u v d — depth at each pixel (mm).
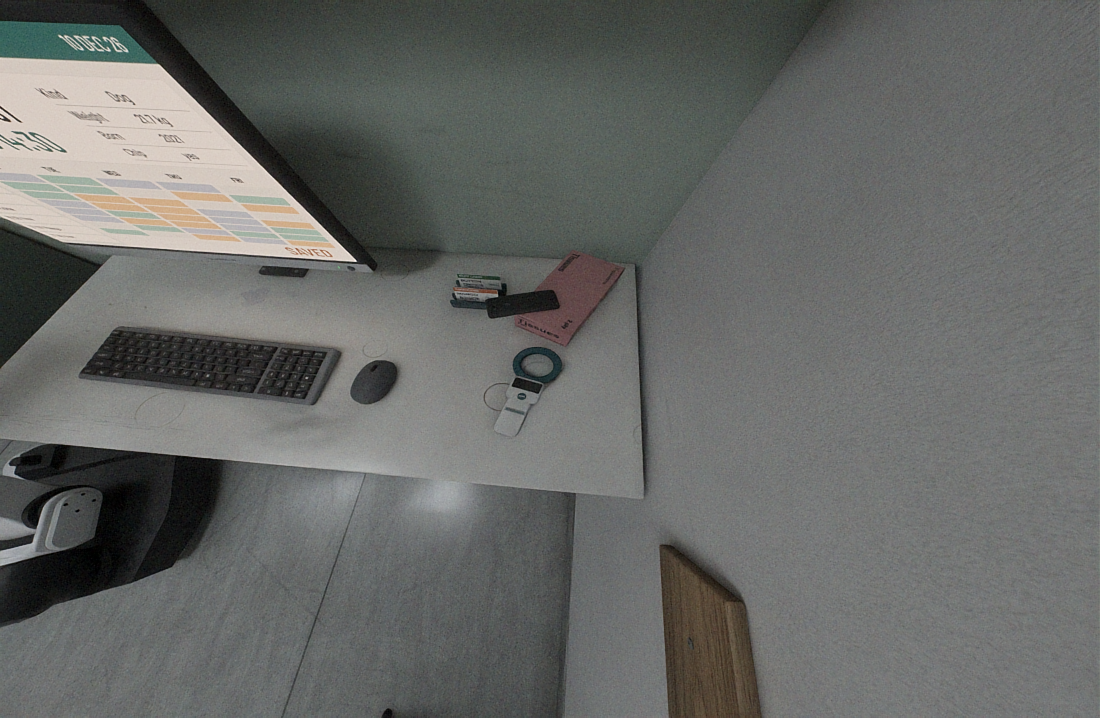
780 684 208
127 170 314
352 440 468
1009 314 129
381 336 551
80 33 196
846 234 204
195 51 317
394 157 425
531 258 635
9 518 737
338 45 301
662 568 348
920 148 168
